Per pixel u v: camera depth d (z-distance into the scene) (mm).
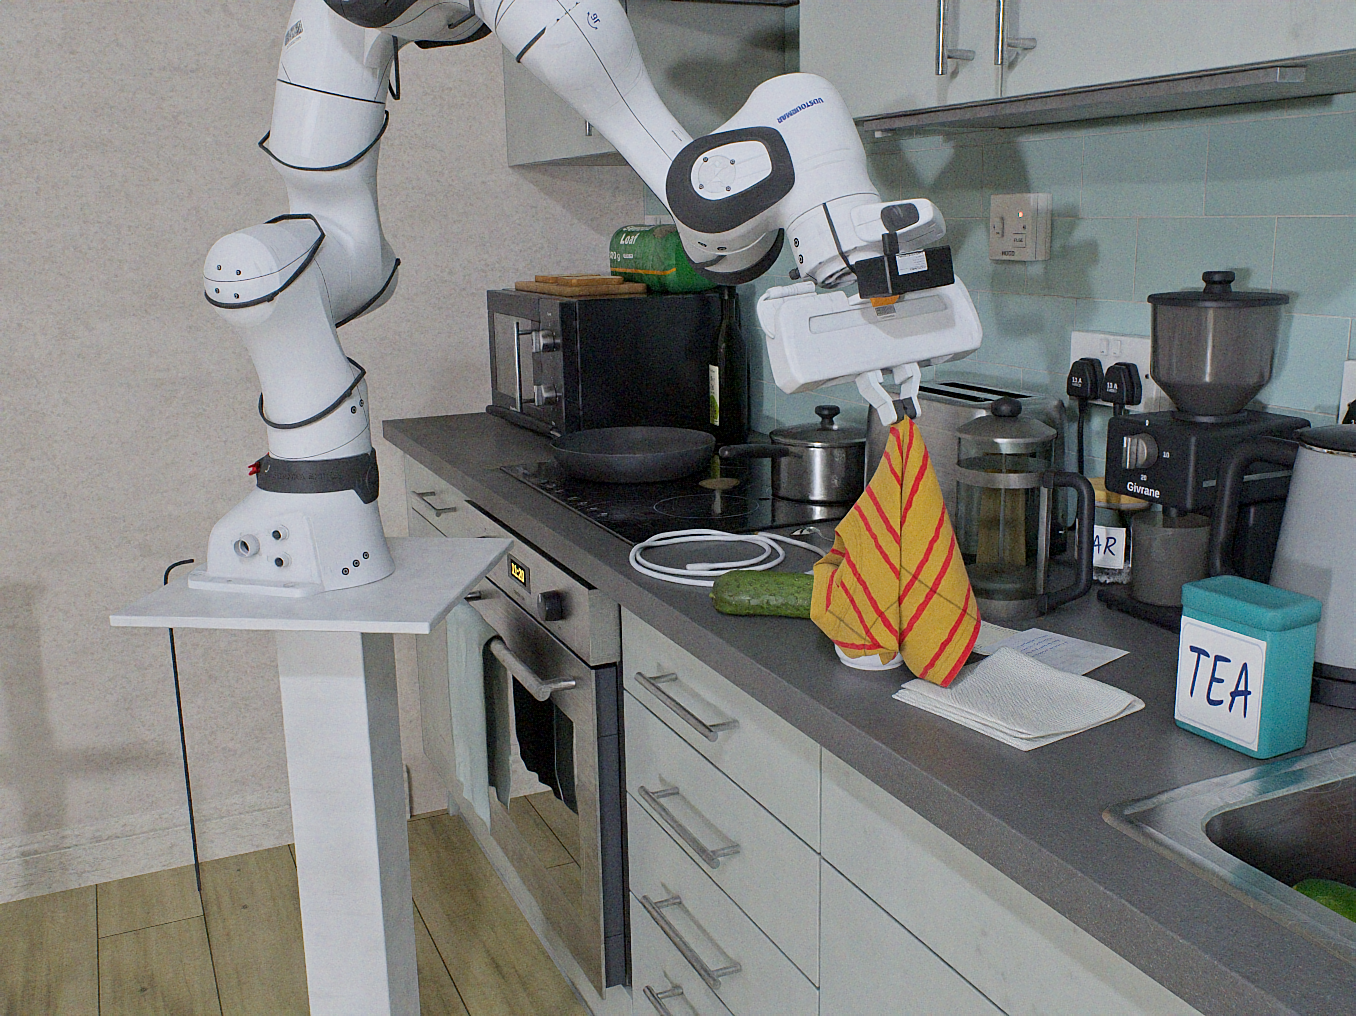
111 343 2482
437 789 2943
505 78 2678
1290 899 782
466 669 1957
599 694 1676
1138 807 903
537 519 1808
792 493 1862
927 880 1058
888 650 1085
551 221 2795
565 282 2439
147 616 1311
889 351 1102
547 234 2797
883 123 1505
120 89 2404
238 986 2287
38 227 2392
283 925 2482
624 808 1734
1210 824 895
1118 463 1312
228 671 2695
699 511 1811
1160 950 762
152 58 2416
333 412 1370
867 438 1692
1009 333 1772
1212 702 1010
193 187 2488
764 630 1310
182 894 2603
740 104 2227
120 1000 2252
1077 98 1212
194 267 2517
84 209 2418
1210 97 1299
